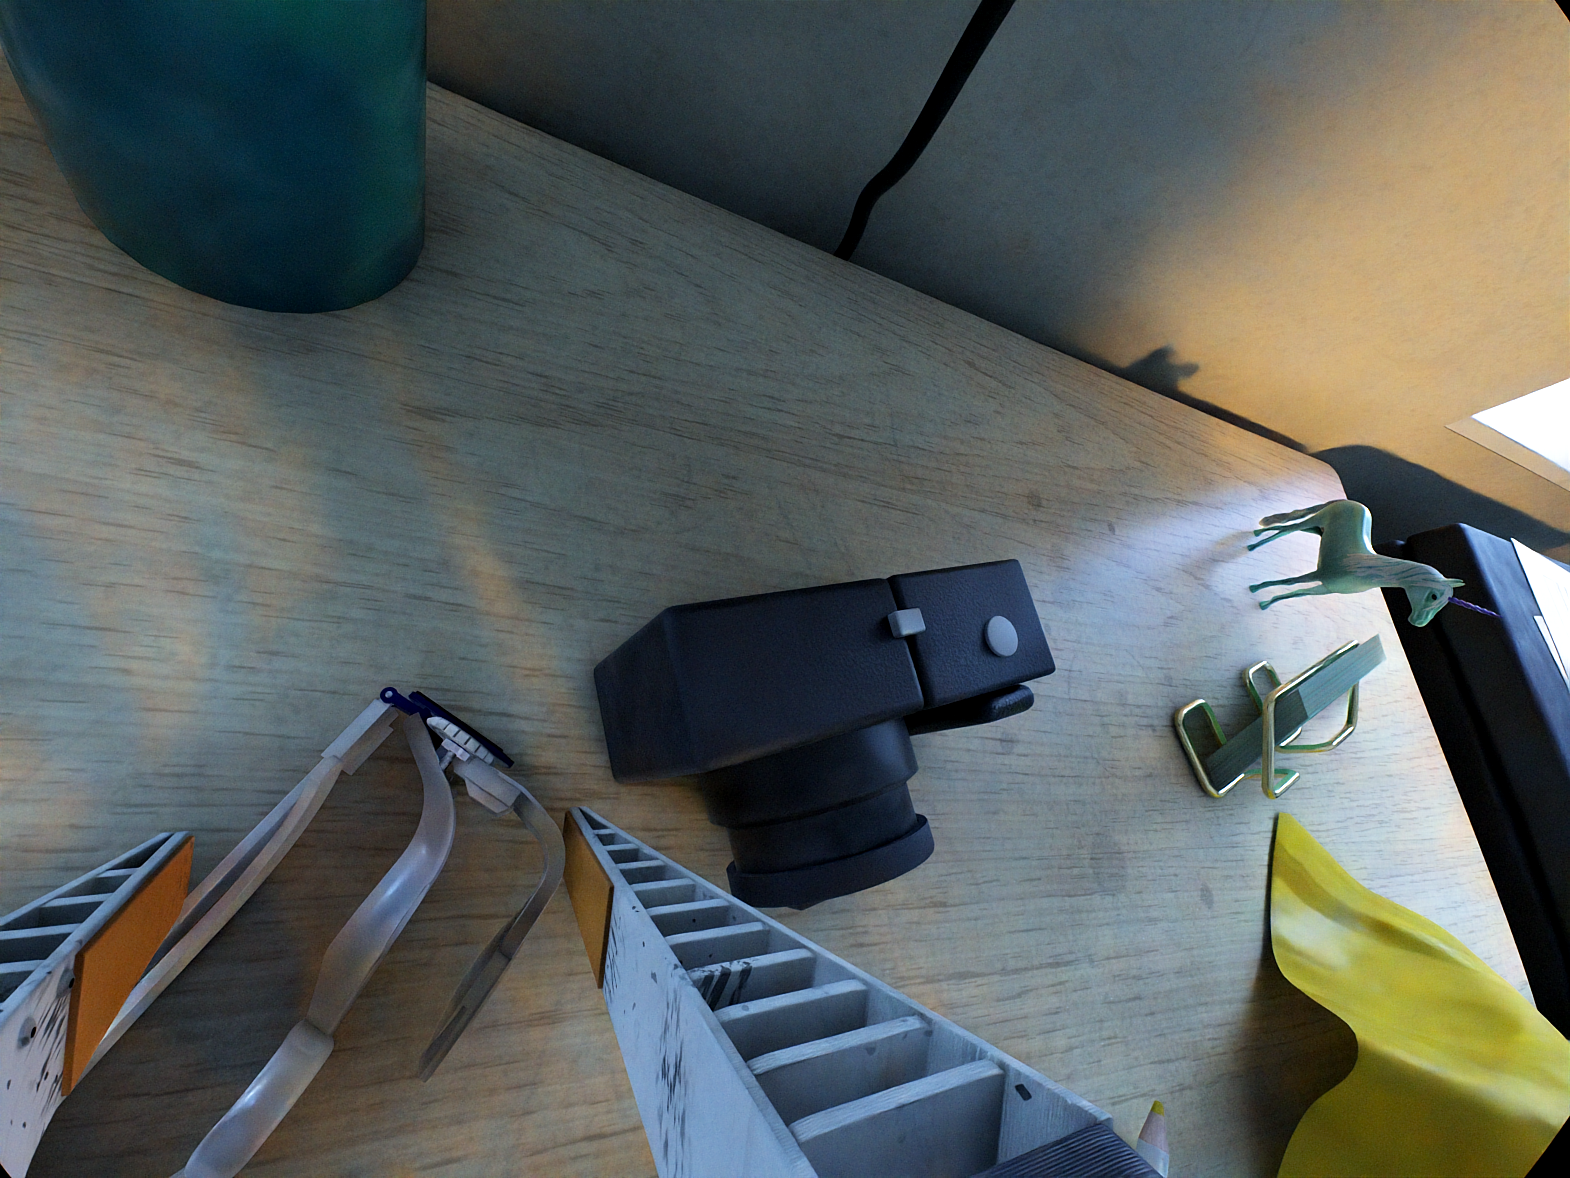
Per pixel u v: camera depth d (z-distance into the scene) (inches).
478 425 7.58
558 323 8.52
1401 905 13.22
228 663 5.82
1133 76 9.65
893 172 9.00
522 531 7.42
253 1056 5.13
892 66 9.44
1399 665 16.72
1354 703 12.59
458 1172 5.46
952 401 11.80
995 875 8.92
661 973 3.76
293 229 6.10
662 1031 3.66
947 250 12.53
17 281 6.02
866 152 10.65
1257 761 12.60
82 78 4.80
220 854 5.40
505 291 8.30
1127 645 11.90
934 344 12.10
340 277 6.86
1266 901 11.37
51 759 5.14
